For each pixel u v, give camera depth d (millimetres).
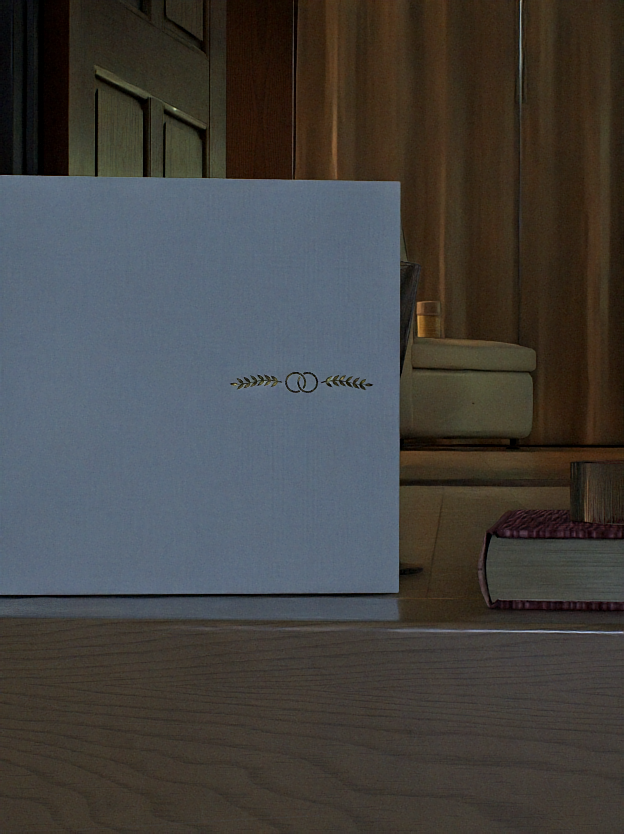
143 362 864
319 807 759
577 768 752
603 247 7158
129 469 863
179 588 865
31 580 858
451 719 755
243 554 868
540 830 753
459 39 7215
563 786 752
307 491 871
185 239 866
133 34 2925
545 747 753
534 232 7192
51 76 2664
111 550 862
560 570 809
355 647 758
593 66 7168
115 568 862
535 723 753
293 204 870
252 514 868
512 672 754
